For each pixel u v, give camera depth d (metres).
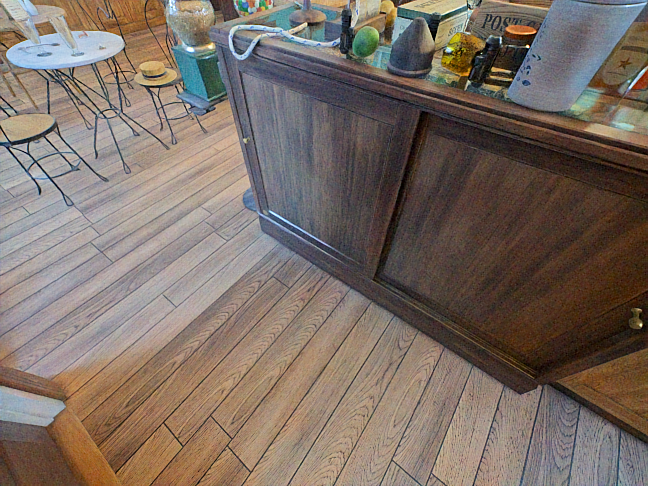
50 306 1.497
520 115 0.609
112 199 2.012
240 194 2.050
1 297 1.531
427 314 1.282
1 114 2.739
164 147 2.423
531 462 1.094
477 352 1.231
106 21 4.027
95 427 1.163
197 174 2.194
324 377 1.275
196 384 1.258
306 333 1.402
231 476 1.064
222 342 1.374
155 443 1.128
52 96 2.984
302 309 1.482
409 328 1.419
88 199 2.011
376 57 3.157
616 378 1.021
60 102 2.906
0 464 0.889
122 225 1.857
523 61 0.619
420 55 0.700
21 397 1.036
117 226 1.851
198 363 1.314
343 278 1.556
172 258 1.690
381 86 0.742
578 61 0.541
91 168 2.041
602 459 1.104
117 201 2.000
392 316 1.459
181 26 1.075
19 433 1.026
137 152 2.374
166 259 1.685
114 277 1.607
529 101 0.615
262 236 1.799
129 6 4.144
